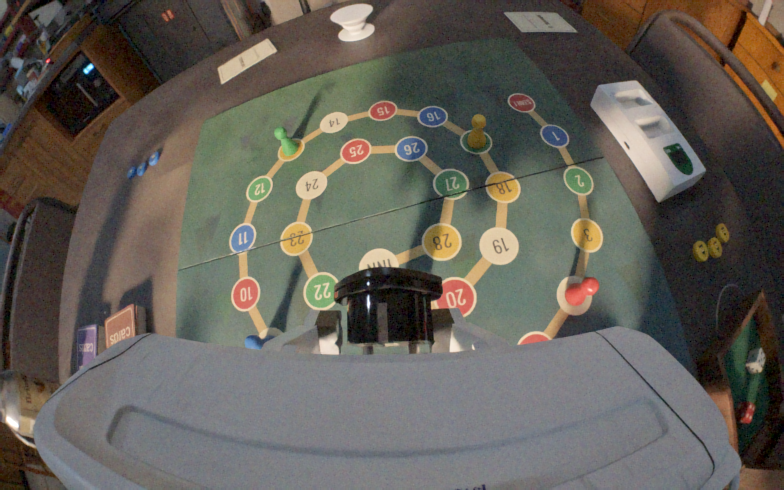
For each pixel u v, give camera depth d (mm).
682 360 129
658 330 144
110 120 1011
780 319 101
